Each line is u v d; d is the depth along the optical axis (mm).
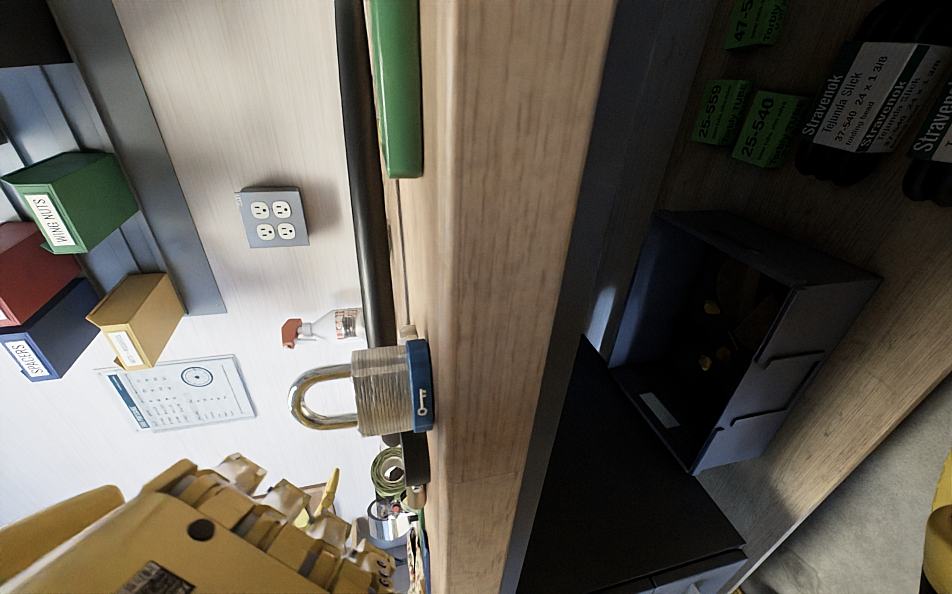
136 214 746
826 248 617
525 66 98
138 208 741
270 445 1185
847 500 827
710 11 824
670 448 766
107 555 75
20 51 512
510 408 172
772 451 739
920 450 704
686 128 864
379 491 473
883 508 766
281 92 710
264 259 870
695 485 730
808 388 664
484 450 185
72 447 1010
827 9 585
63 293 731
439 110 108
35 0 548
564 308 218
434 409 201
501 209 118
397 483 472
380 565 134
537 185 117
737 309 743
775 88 670
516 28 93
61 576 69
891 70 465
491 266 129
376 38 170
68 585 68
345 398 1158
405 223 273
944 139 428
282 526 111
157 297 770
